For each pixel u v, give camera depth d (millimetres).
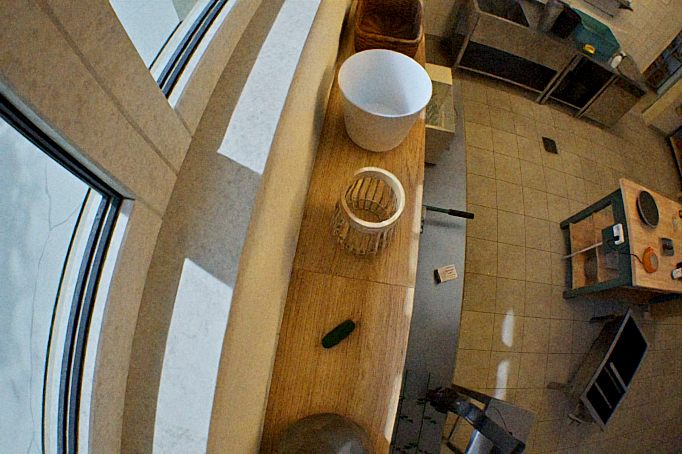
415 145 695
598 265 1864
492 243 2393
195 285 278
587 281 2121
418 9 764
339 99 734
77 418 184
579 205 2517
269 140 326
